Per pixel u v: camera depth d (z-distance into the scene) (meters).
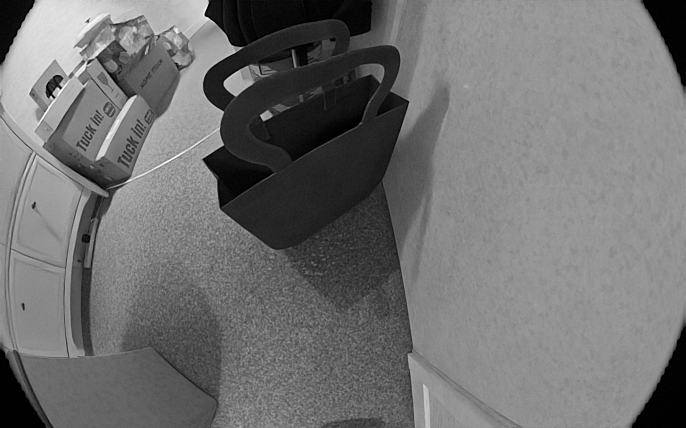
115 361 0.273
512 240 0.182
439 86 0.284
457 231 0.300
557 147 0.112
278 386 0.475
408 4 0.287
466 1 0.154
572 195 0.103
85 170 0.592
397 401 0.454
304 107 0.359
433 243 0.389
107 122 0.627
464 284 0.282
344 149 0.352
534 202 0.149
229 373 0.481
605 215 0.070
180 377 0.426
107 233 0.650
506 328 0.179
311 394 0.469
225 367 0.488
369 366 0.507
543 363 0.108
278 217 0.392
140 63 0.744
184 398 0.348
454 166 0.290
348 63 0.196
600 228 0.075
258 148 0.219
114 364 0.260
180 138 0.863
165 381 0.362
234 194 0.432
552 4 0.056
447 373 0.308
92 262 0.582
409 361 0.497
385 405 0.450
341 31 0.261
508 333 0.174
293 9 0.365
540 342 0.122
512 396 0.133
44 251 0.265
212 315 0.556
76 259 0.517
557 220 0.121
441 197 0.343
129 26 0.481
